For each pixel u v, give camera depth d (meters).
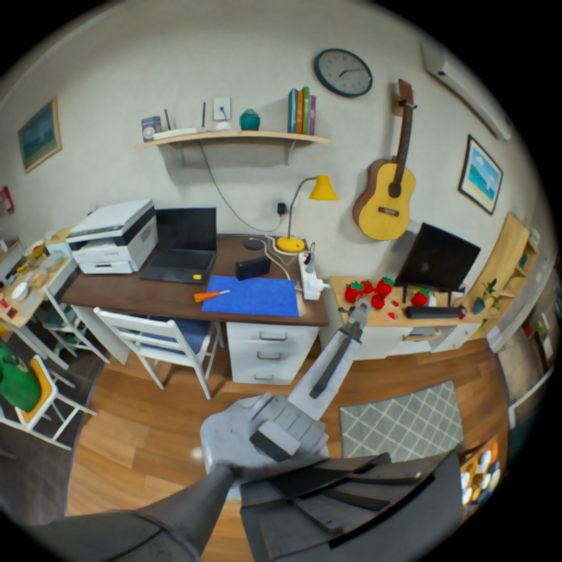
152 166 0.833
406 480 0.088
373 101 0.462
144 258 0.899
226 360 1.336
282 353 0.846
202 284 0.779
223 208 0.994
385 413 0.953
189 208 0.823
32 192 0.842
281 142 0.720
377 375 1.169
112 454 0.805
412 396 0.987
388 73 0.302
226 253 0.936
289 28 0.253
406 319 0.912
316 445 0.313
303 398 0.397
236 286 0.768
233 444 0.451
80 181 0.856
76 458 0.707
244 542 0.460
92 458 0.747
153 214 0.938
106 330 1.090
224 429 0.483
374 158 0.677
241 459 0.419
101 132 0.656
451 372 1.022
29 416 0.501
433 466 0.078
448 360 1.112
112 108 0.565
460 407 0.762
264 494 0.241
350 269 1.178
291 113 0.516
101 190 0.915
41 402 0.585
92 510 0.447
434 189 0.667
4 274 1.030
